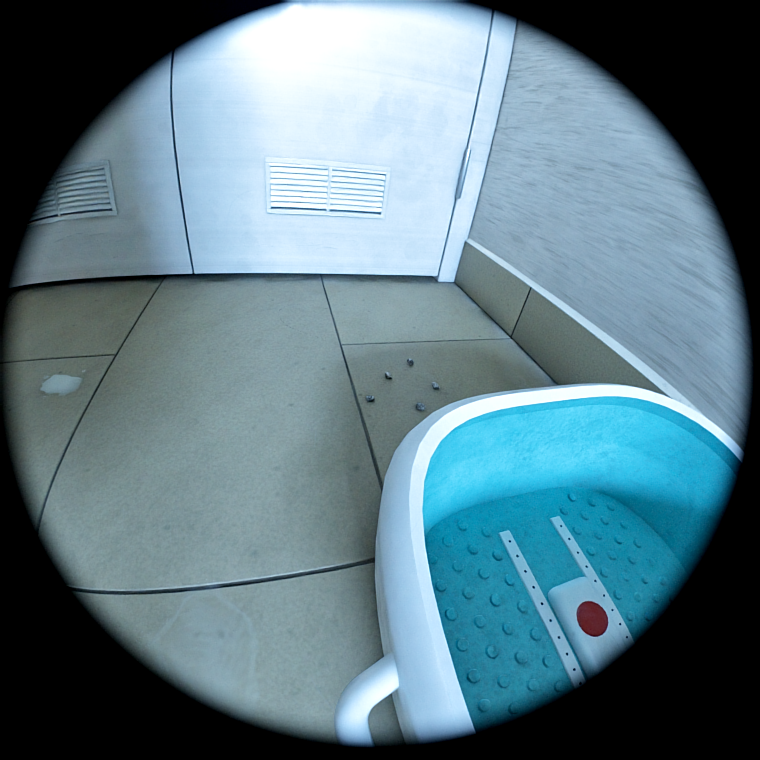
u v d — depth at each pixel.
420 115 0.517
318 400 0.380
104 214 0.482
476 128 0.545
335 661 0.189
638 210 0.328
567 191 0.423
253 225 0.565
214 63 0.402
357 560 0.245
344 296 0.610
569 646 0.181
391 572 0.129
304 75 0.445
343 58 0.441
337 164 0.534
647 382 0.330
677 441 0.241
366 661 0.191
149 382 0.368
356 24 0.412
